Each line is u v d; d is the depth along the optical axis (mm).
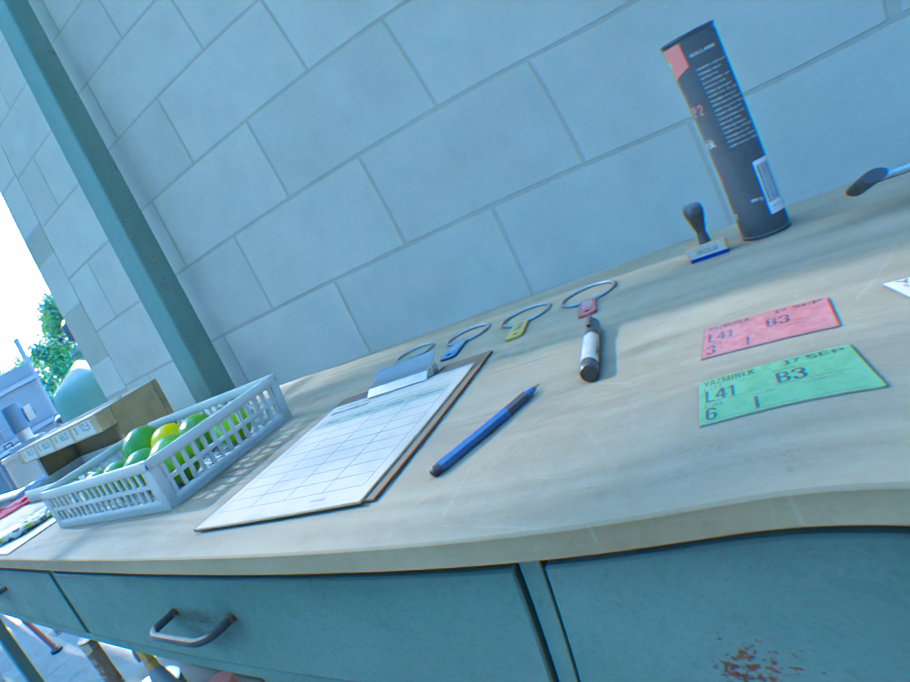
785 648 246
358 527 441
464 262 1100
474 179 1010
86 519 946
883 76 572
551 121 864
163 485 767
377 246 1209
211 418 838
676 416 319
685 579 275
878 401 217
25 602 1165
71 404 2735
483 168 989
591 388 436
